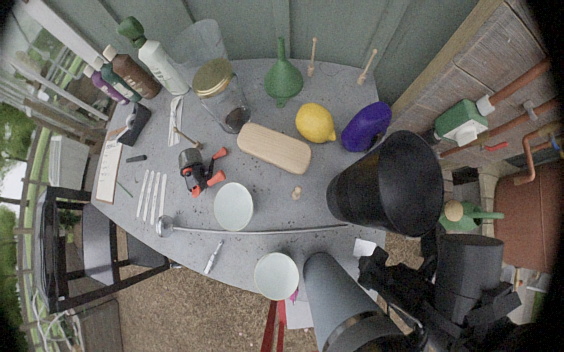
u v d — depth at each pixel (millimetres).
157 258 987
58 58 459
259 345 905
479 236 58
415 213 128
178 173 365
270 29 340
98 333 699
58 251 255
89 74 290
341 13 256
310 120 274
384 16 217
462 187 582
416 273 119
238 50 419
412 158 137
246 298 1020
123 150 431
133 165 403
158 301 1078
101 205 399
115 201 387
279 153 285
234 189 294
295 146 284
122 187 386
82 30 211
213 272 298
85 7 154
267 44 389
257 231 291
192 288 1082
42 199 268
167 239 329
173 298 1074
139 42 232
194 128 388
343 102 344
